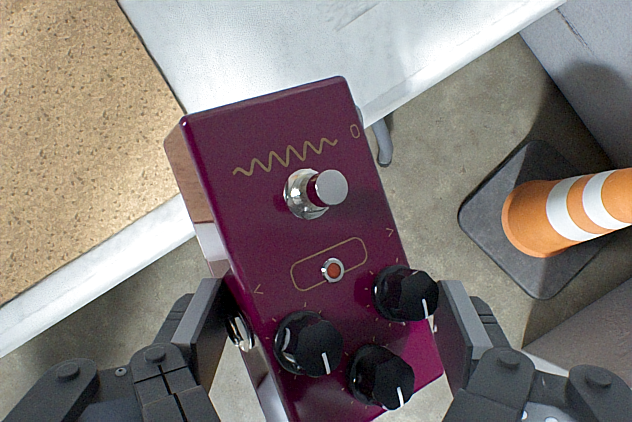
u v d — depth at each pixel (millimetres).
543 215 903
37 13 377
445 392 1049
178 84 371
